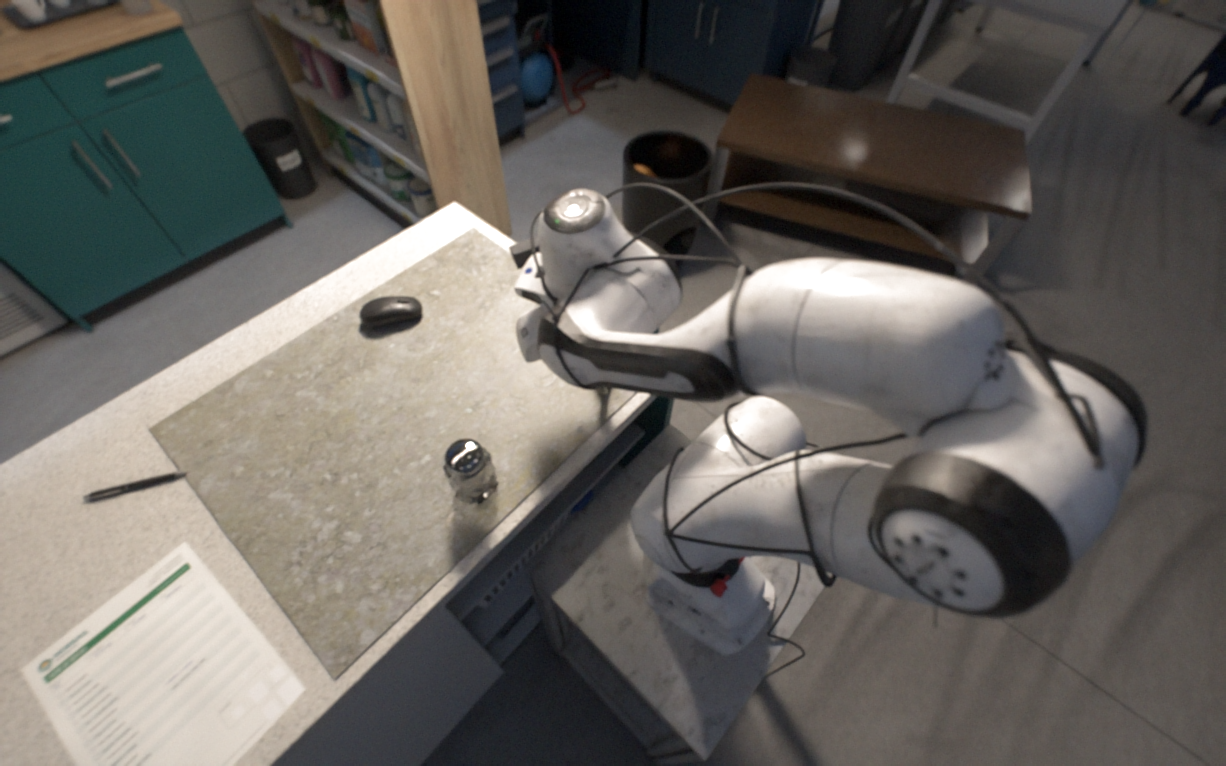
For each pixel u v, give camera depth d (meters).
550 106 3.219
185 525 0.803
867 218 2.435
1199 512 1.837
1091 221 2.716
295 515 0.813
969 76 3.544
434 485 0.845
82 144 1.828
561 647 1.418
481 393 0.945
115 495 0.827
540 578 0.916
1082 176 2.934
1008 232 2.120
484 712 1.461
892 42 3.392
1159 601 1.667
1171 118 3.300
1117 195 2.844
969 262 2.284
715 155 2.328
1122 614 1.643
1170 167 3.001
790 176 2.602
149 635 0.717
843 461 0.510
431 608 0.746
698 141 2.120
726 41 2.907
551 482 0.855
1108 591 1.681
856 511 0.457
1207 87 3.178
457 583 0.765
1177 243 2.634
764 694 1.500
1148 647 1.591
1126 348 2.245
